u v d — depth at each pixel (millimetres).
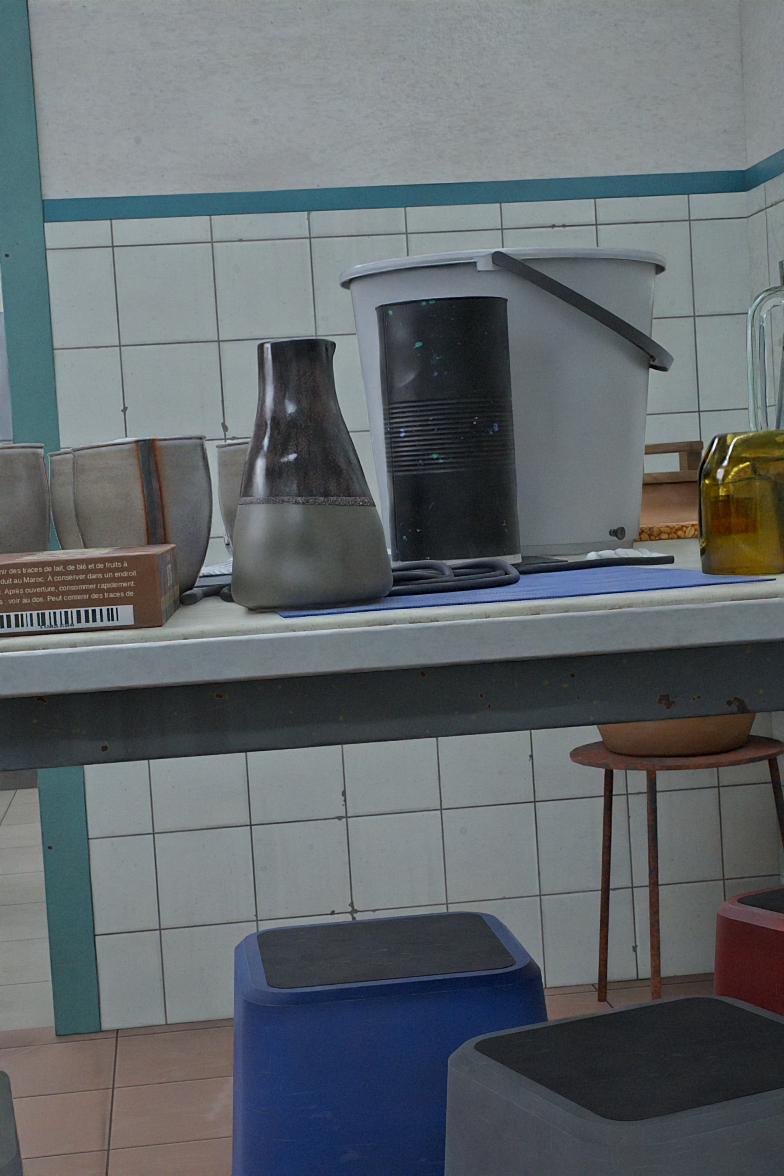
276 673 996
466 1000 1480
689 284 2999
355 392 2941
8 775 5472
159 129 2892
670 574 1178
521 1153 1198
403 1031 1473
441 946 1584
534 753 3005
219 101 2901
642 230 2986
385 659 1003
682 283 2998
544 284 1486
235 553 1066
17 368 2871
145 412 2903
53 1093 2648
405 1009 1474
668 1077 1212
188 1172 2308
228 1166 2319
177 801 2938
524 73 2957
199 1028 2921
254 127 2909
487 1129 1240
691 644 1024
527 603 1017
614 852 3029
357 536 1050
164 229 2893
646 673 1074
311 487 1044
